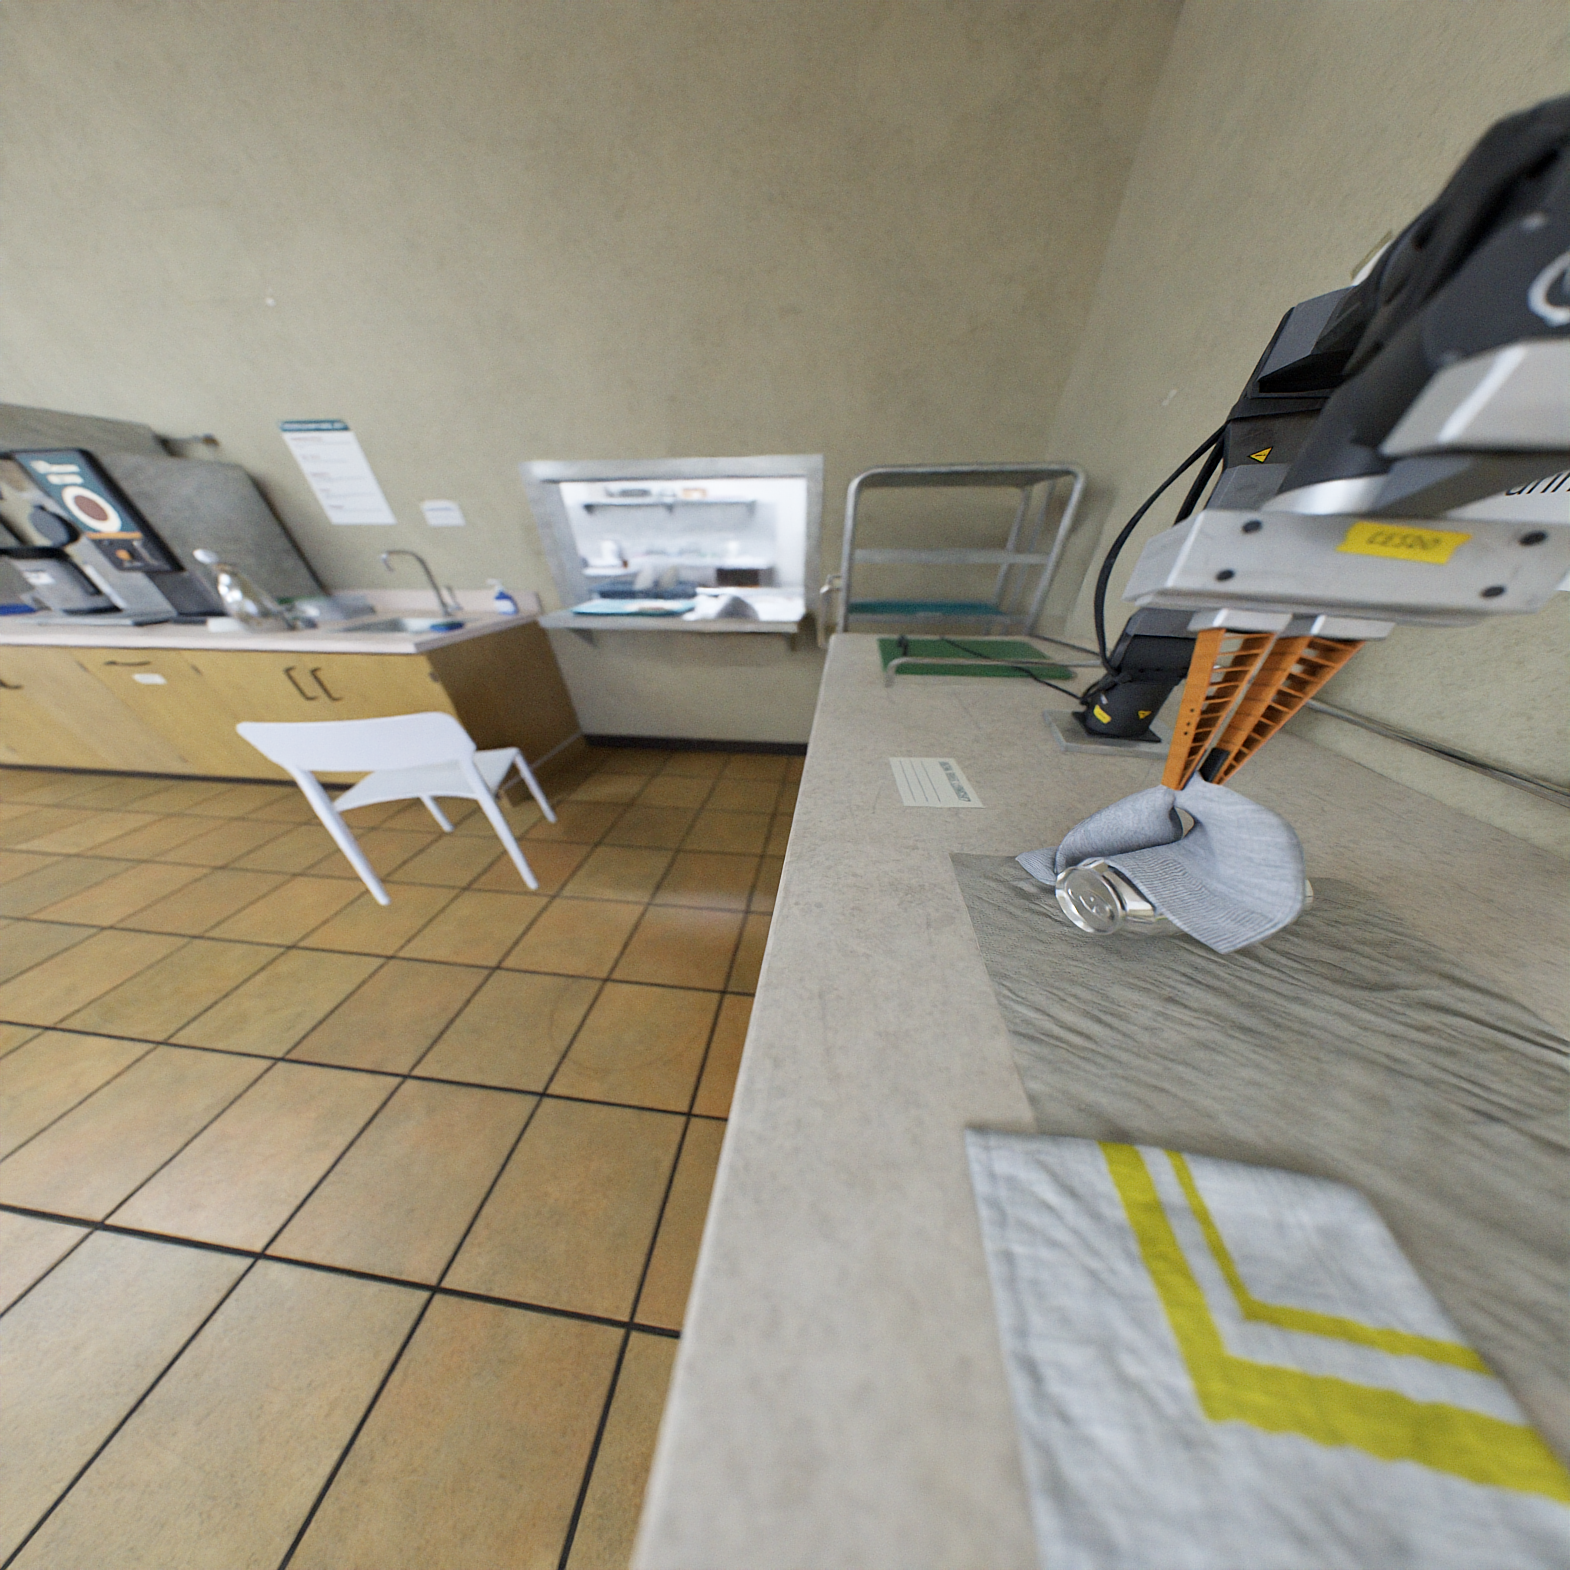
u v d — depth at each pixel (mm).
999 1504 130
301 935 1388
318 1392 648
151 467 1569
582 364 1520
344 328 1531
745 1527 127
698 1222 805
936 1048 244
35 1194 845
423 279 1431
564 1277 746
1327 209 635
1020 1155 198
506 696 1931
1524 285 132
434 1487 583
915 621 1331
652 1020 1138
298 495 1899
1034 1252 172
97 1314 714
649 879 1601
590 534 6086
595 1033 1110
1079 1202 184
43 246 1484
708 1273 170
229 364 1633
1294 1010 261
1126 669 538
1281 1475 131
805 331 1407
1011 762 543
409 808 2027
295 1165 881
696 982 1234
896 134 1156
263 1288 737
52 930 1412
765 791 2139
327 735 1132
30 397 1776
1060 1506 127
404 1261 764
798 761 2416
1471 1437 136
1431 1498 128
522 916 1450
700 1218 809
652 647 2163
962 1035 250
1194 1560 120
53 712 1938
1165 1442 136
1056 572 1369
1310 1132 208
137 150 1324
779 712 2317
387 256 1407
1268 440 396
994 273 1287
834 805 460
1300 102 692
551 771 2287
